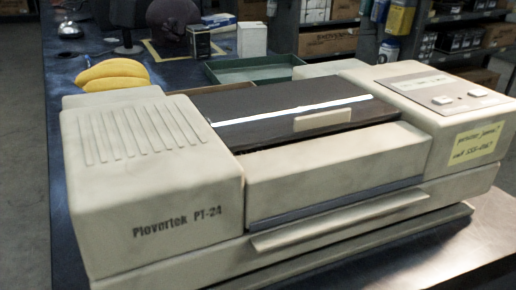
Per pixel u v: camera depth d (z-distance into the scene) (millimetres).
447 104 527
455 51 2977
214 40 1472
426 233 600
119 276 389
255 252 454
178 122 465
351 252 549
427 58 2898
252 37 1235
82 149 409
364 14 2988
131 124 457
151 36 1406
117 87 914
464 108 517
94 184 358
